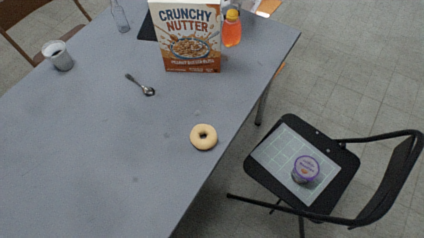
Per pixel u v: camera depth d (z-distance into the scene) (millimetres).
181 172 841
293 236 1422
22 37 2205
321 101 1832
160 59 1072
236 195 1446
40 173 851
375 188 1535
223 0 962
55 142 903
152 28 1156
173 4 780
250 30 1140
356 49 2055
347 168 1128
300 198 1070
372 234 1418
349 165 1135
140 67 1054
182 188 816
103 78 1032
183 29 857
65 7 2377
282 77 1940
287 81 1921
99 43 1124
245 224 1457
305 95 1859
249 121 1769
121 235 755
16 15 1357
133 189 818
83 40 1135
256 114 1674
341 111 1789
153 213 782
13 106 978
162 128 919
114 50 1102
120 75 1037
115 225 769
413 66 1961
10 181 840
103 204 798
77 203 802
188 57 966
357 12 2257
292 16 2251
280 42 1102
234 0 977
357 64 1982
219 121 927
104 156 874
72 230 765
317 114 1783
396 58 2002
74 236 757
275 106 1821
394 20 2199
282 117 1256
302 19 2231
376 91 1861
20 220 782
